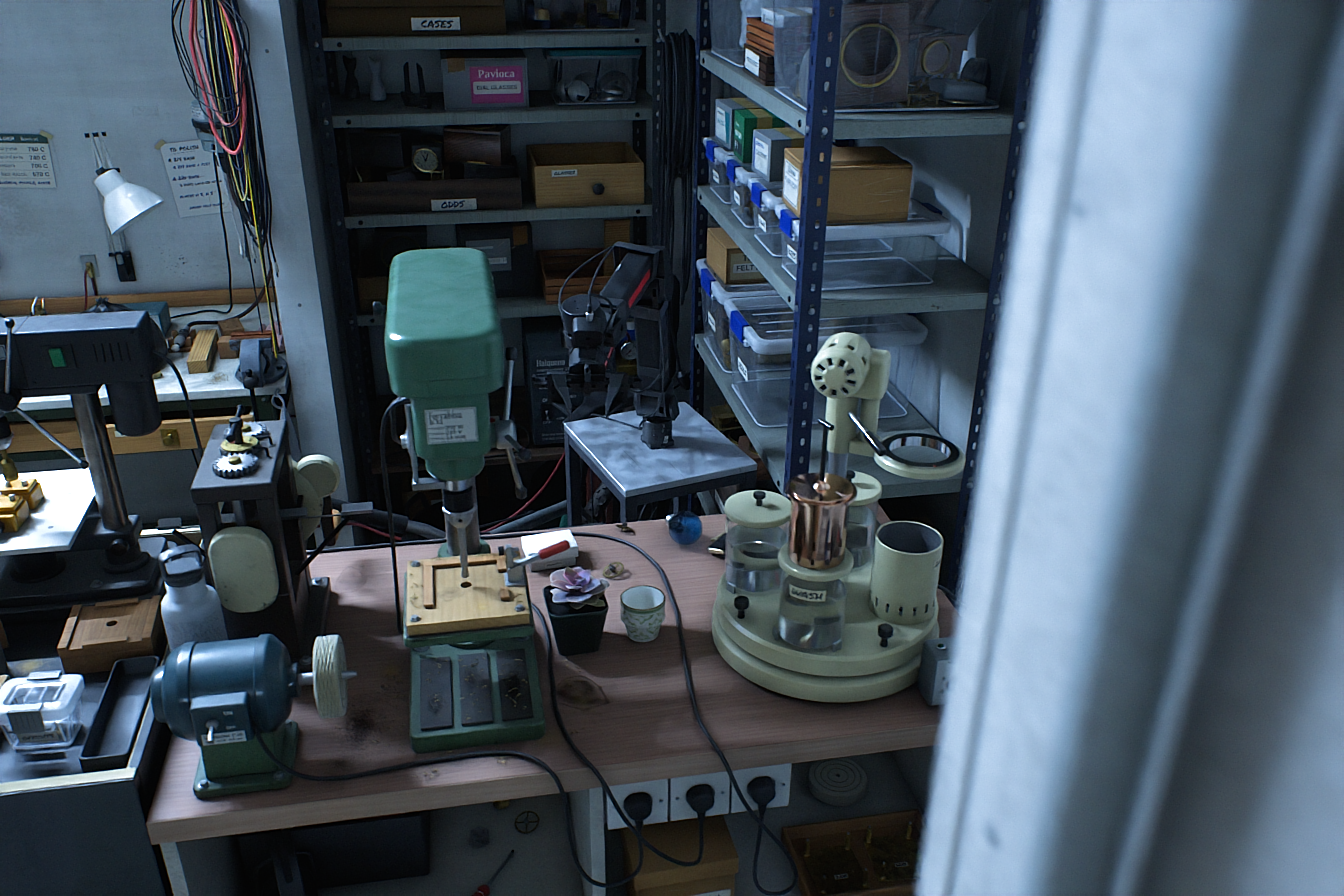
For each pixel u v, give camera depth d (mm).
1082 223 287
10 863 1453
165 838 1447
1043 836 279
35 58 3074
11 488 1780
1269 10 185
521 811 1998
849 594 1753
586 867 1739
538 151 3395
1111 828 268
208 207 3329
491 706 1586
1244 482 235
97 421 1729
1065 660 313
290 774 1491
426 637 1486
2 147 3154
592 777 1536
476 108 3052
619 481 2244
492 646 1717
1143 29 256
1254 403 230
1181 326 212
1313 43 186
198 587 1509
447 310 1421
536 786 1524
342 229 3091
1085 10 276
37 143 3166
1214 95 196
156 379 2932
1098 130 276
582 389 1843
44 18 3036
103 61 3108
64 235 3292
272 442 1652
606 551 2016
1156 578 235
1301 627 222
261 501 1556
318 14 2841
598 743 1569
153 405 1734
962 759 385
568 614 1716
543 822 1976
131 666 1651
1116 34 266
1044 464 316
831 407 1597
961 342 2339
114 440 2851
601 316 1869
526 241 3296
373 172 3219
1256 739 238
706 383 3899
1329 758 217
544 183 3153
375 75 3136
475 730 1549
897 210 2063
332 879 1836
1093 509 293
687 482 2266
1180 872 268
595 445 2385
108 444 1757
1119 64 266
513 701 1596
